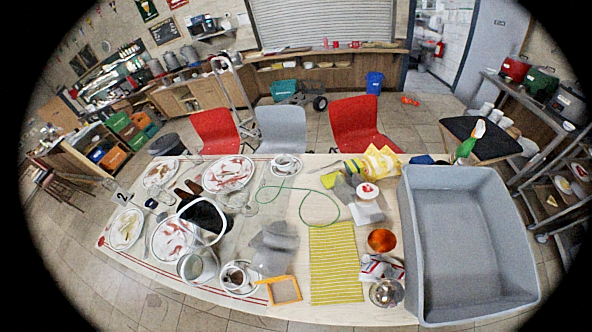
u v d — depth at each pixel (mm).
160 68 2355
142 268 496
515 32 938
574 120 550
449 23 2131
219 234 580
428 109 2273
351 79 2704
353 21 2024
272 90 2721
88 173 1908
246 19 1942
